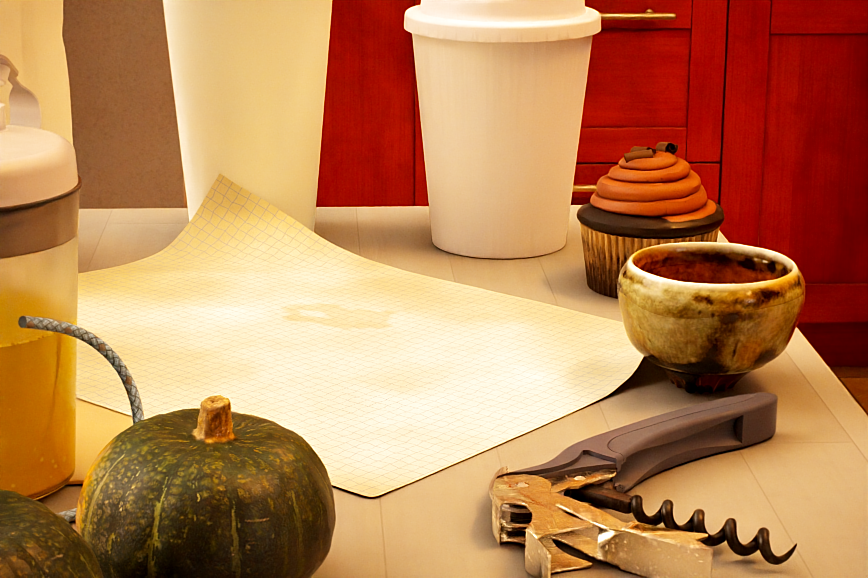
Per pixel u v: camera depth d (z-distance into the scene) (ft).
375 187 11.615
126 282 2.897
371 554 1.972
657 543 1.902
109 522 1.778
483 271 2.999
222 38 2.996
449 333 2.680
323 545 1.830
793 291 2.381
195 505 1.753
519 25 2.926
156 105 7.765
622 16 11.227
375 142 11.541
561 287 2.916
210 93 3.034
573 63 3.002
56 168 2.008
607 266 2.848
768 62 11.510
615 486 2.109
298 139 3.085
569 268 3.019
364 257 3.074
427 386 2.469
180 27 3.030
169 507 1.754
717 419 2.232
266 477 1.783
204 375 2.485
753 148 11.622
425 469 2.194
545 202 3.054
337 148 11.538
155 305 2.784
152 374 2.488
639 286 2.390
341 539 2.008
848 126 11.642
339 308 2.792
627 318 2.427
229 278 2.918
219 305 2.786
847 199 11.764
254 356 2.561
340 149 11.541
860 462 2.228
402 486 2.149
